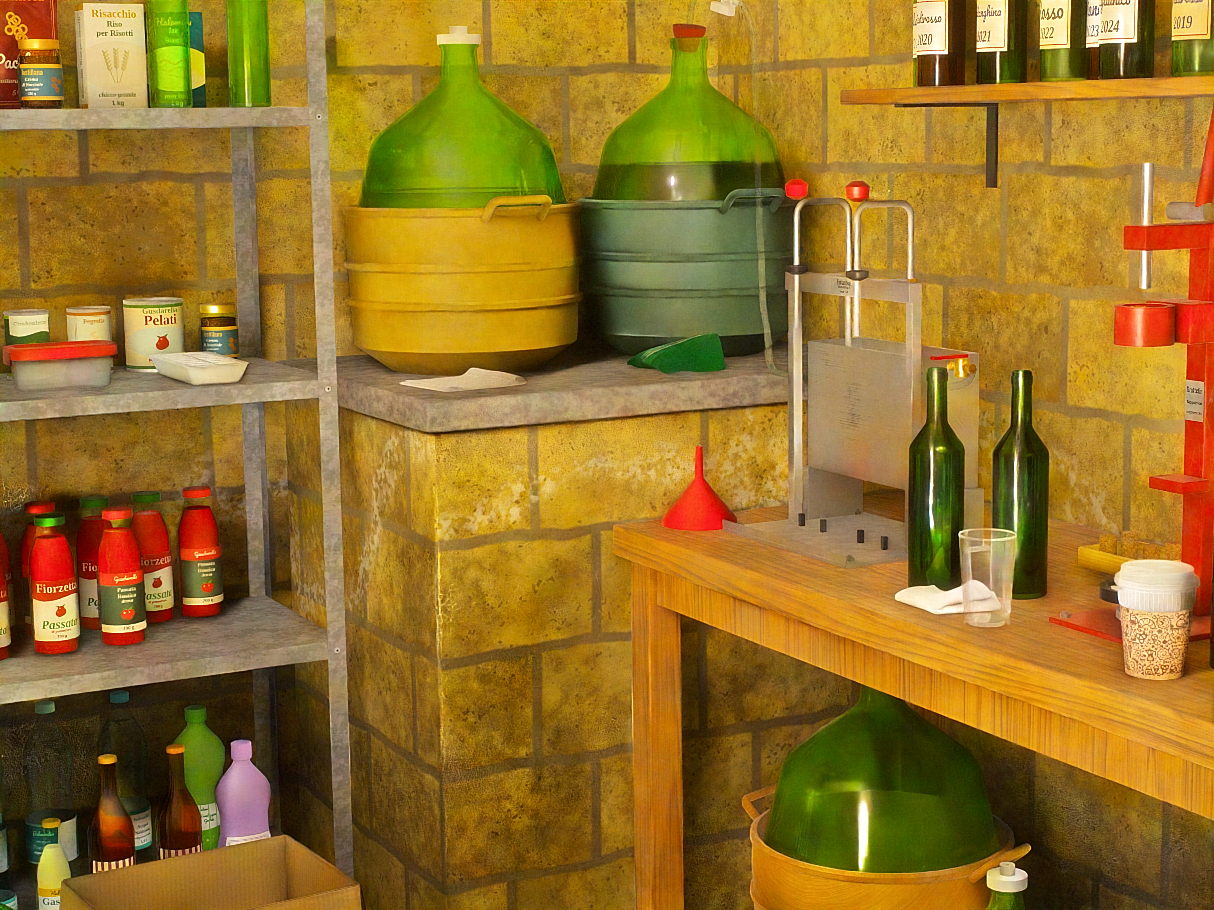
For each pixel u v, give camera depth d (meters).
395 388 3.366
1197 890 3.153
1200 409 2.617
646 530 3.318
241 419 3.792
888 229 3.703
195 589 3.643
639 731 3.394
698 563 3.140
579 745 3.420
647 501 3.422
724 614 3.154
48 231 3.589
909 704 3.643
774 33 3.971
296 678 3.889
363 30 3.807
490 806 3.357
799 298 3.207
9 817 3.685
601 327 3.759
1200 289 2.601
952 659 2.604
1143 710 2.305
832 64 3.812
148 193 3.661
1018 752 3.504
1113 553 2.983
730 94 4.128
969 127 3.480
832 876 3.113
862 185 3.030
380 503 3.443
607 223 3.700
